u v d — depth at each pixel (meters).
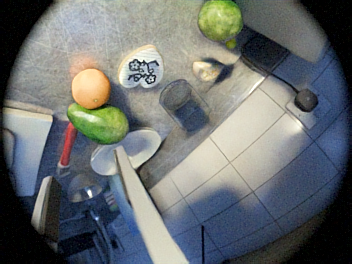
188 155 0.476
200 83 0.395
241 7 0.226
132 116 0.344
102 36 0.178
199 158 0.453
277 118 0.339
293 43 0.200
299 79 0.310
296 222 0.278
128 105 0.310
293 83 0.319
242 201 0.366
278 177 0.323
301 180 0.290
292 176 0.303
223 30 0.196
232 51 0.361
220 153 0.417
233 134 0.402
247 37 0.347
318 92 0.274
